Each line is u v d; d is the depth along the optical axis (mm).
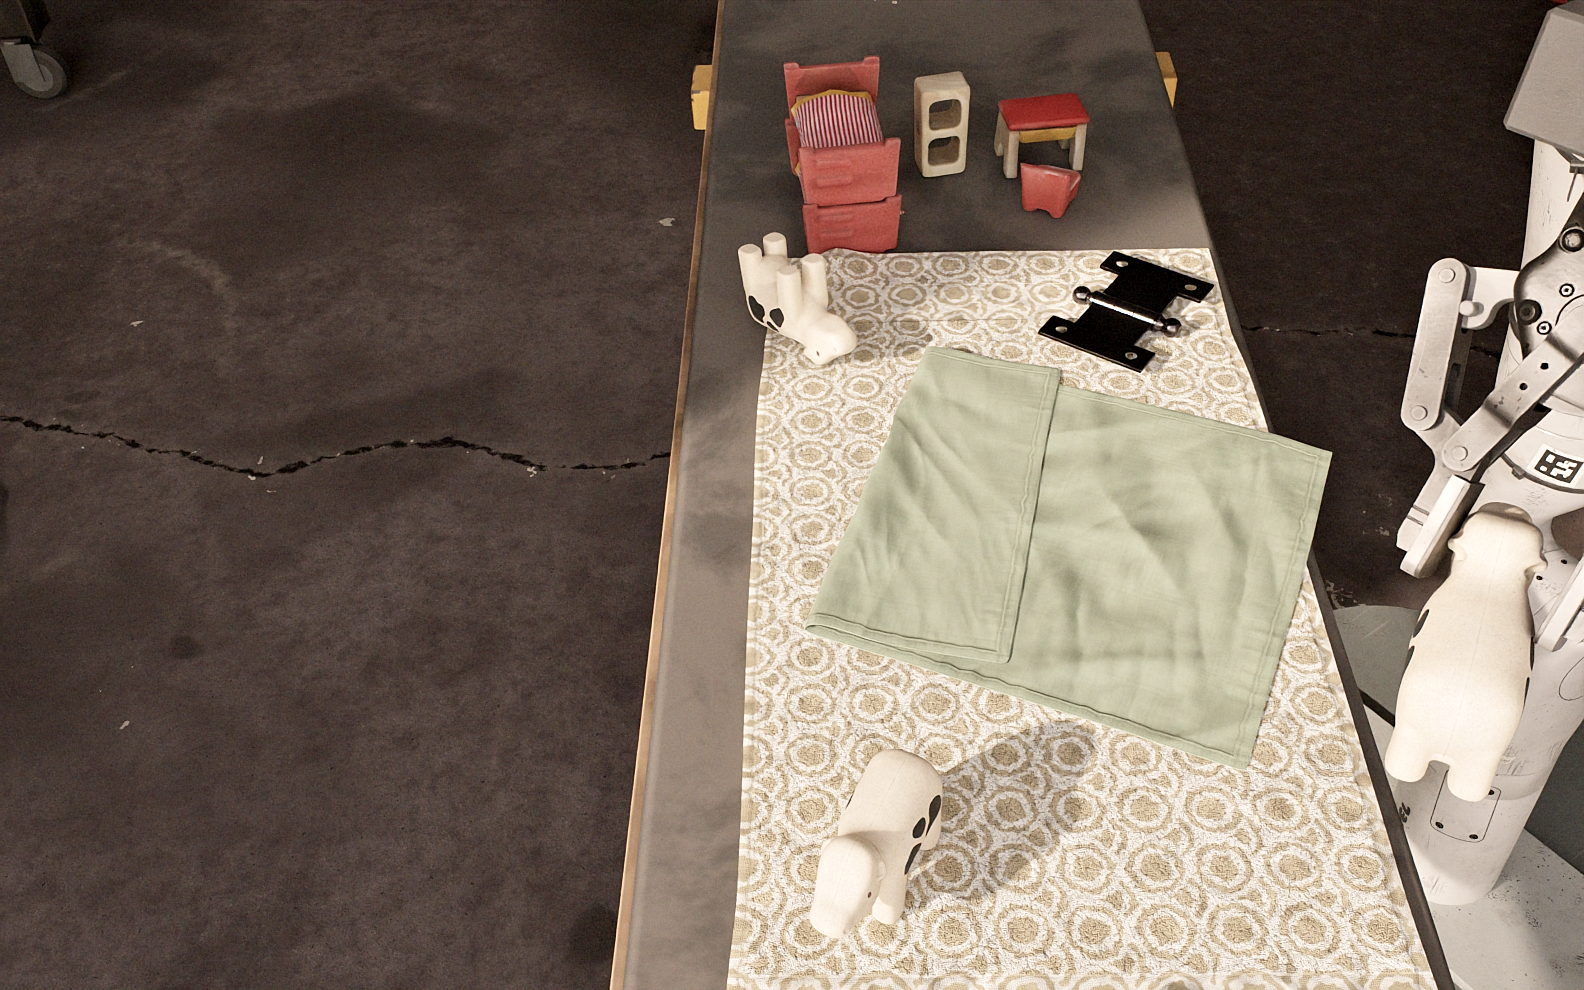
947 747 792
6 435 2144
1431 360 529
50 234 2501
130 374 2234
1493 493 950
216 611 1894
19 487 2067
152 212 2539
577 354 2239
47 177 2626
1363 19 2889
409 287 2370
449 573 1927
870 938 716
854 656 838
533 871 1612
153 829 1667
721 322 1067
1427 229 2397
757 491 935
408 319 2311
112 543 1985
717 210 1168
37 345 2290
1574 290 505
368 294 2359
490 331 2285
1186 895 728
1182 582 869
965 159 1187
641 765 832
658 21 2977
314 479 2061
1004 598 862
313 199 2555
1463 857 1167
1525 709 1031
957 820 761
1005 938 714
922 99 1143
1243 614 850
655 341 2256
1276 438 954
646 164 2608
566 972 1529
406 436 2118
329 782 1703
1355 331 2221
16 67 2762
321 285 2380
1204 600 859
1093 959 706
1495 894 1218
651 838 764
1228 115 2661
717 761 796
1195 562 880
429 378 2208
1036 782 775
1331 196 2471
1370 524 1941
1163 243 1118
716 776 789
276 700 1790
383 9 3040
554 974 1528
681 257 2409
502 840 1641
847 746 794
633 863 788
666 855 757
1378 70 2752
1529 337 513
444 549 1958
